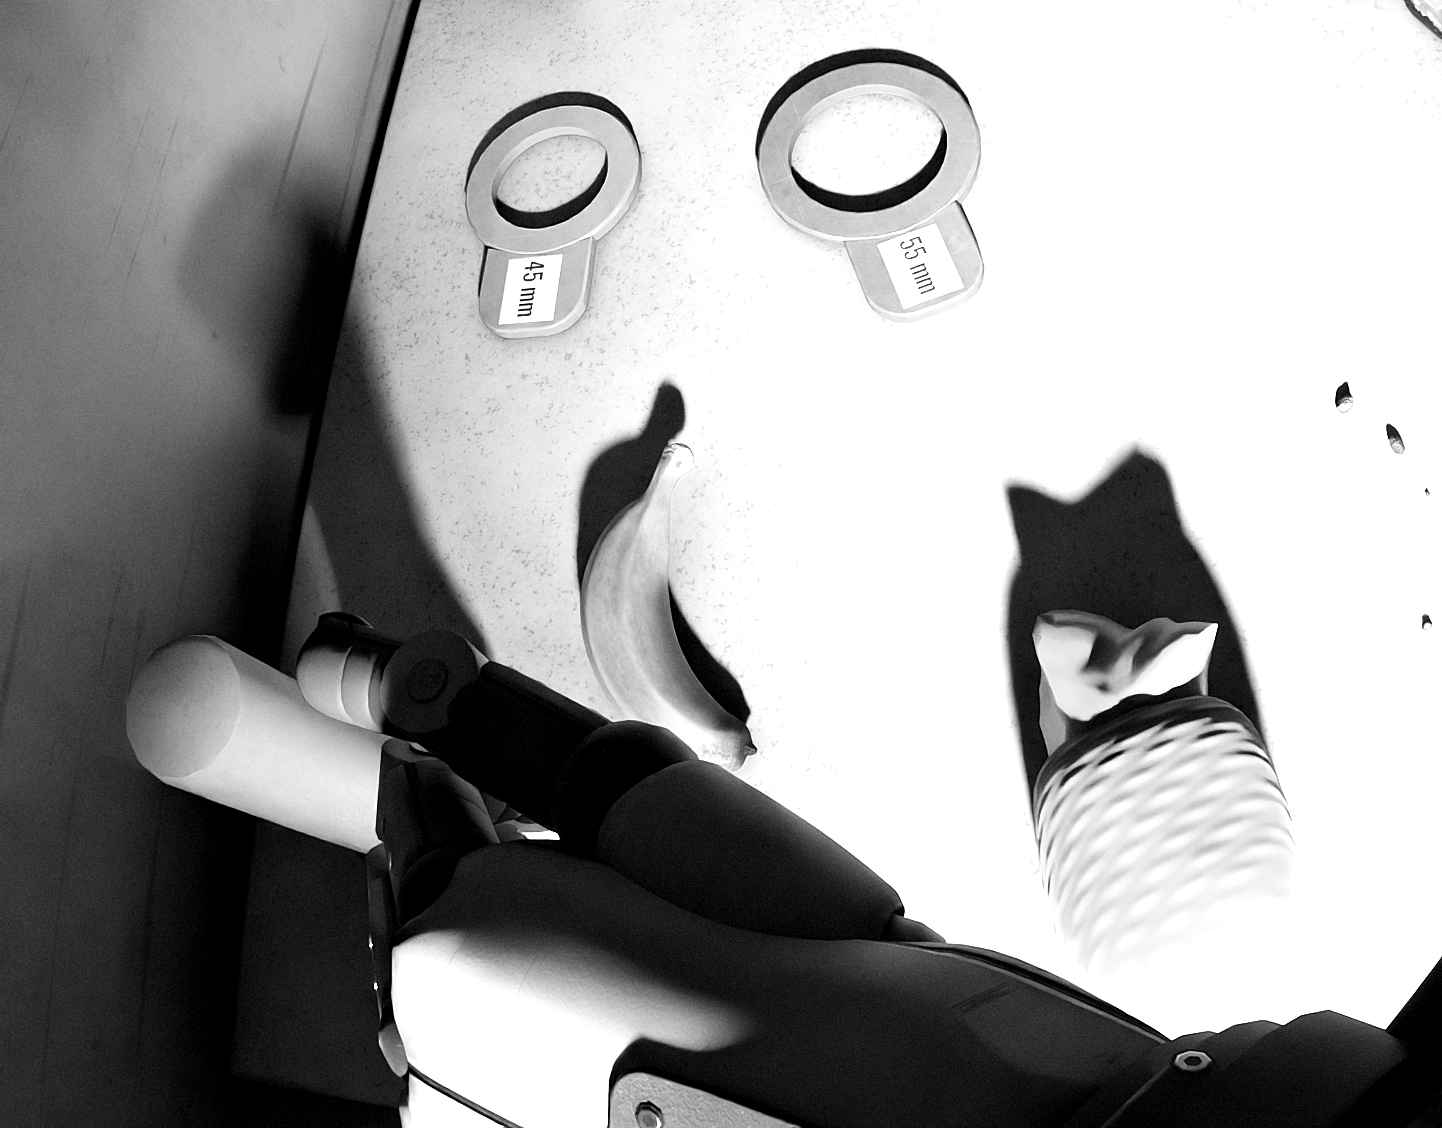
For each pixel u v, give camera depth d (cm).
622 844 14.7
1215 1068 10.5
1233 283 41.1
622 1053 12.9
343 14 53.2
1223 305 40.9
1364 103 42.1
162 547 42.4
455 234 49.8
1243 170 42.4
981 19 47.3
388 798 17.6
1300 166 41.9
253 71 47.1
